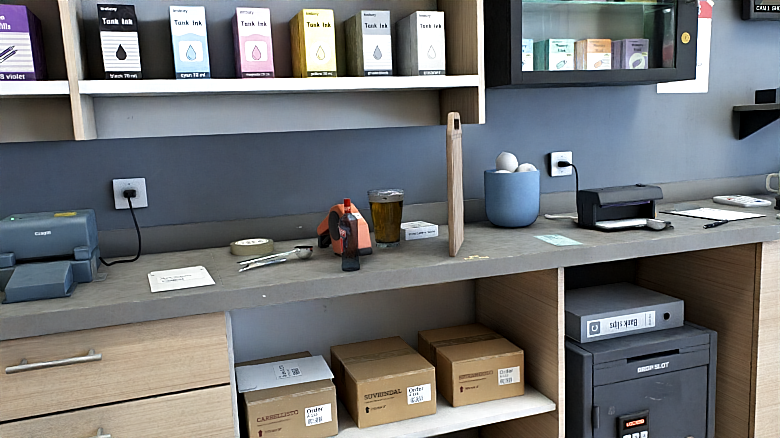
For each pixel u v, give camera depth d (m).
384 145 1.849
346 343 1.869
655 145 2.168
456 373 1.586
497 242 1.620
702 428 1.813
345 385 1.591
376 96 1.807
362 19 1.590
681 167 2.216
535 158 2.021
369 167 1.842
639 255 1.573
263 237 1.746
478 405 1.605
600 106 2.075
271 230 1.751
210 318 1.262
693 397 1.787
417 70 1.662
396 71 1.817
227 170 1.712
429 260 1.441
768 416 1.813
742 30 2.225
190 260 1.552
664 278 2.073
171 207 1.677
